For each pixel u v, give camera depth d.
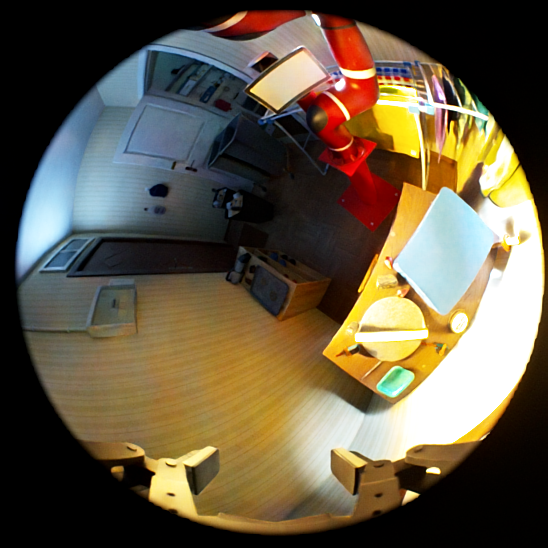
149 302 0.665
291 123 1.516
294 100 0.272
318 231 1.400
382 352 0.369
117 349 0.324
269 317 1.015
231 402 0.405
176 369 0.430
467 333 0.167
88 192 0.590
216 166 1.256
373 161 0.945
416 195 0.291
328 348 0.517
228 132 1.076
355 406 0.480
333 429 0.361
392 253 0.370
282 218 1.701
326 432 0.347
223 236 2.524
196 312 0.789
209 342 0.639
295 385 0.566
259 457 0.220
